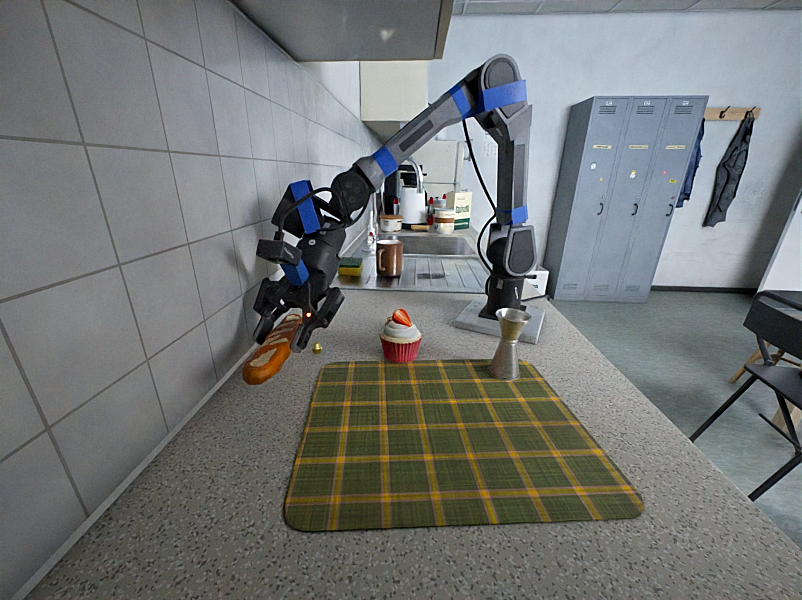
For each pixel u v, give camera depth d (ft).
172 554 0.875
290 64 2.278
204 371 1.452
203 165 1.395
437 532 0.936
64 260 0.856
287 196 1.697
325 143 3.197
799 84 9.893
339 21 1.801
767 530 0.951
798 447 4.367
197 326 1.394
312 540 0.912
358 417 1.362
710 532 0.944
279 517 0.972
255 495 1.037
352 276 3.234
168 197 1.205
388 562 0.863
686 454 1.207
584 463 1.156
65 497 0.879
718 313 10.372
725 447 5.244
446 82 10.506
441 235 5.369
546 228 11.877
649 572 0.847
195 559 0.865
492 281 2.152
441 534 0.931
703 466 1.158
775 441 5.374
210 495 1.035
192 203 1.335
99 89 0.932
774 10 9.338
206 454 1.185
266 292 1.718
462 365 1.739
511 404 1.449
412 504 1.007
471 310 2.326
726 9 9.373
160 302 1.185
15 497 0.767
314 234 1.756
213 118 1.451
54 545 0.856
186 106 1.281
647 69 10.023
